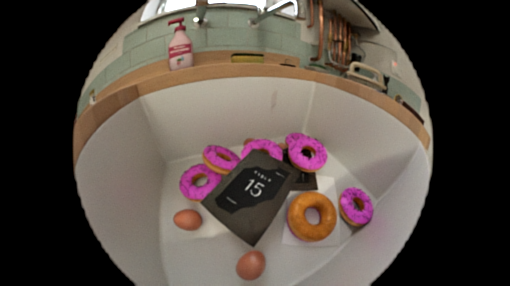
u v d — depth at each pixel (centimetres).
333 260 11.6
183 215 16.6
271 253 15.7
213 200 20.4
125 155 13.4
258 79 29.4
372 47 28.9
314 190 24.4
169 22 15.1
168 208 21.0
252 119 36.1
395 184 14.7
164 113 24.7
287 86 33.7
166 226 17.6
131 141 15.8
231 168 25.5
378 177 20.6
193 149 33.9
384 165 18.7
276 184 22.3
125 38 11.3
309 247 15.8
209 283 10.3
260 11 22.3
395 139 15.0
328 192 24.3
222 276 11.9
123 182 11.3
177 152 32.2
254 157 27.5
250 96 31.5
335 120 32.5
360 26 24.5
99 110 6.6
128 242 6.6
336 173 30.3
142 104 20.4
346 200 19.5
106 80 16.4
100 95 17.0
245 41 34.1
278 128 42.2
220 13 23.7
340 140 32.3
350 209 17.5
